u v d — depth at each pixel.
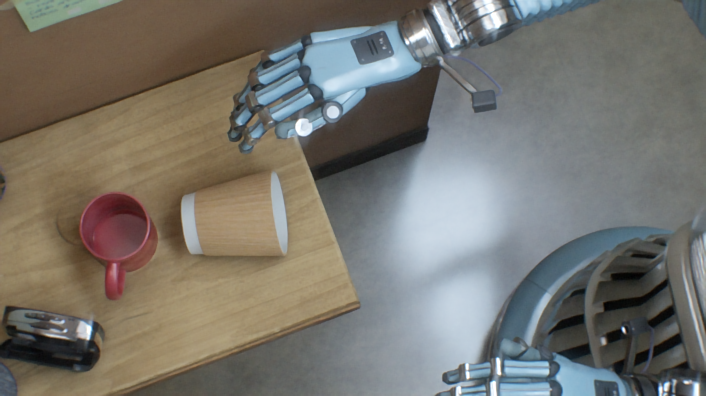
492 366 1.689
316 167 2.857
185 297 2.004
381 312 2.908
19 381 1.980
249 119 1.793
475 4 1.756
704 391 1.787
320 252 2.017
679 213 2.952
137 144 2.042
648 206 2.954
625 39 3.017
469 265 2.927
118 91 2.027
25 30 1.707
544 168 2.966
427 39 1.765
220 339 1.994
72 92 1.963
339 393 2.878
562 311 2.423
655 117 2.988
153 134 2.045
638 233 2.708
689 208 2.954
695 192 2.961
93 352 1.988
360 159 2.919
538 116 2.985
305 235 2.021
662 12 3.029
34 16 1.668
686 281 1.867
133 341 1.992
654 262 2.033
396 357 2.892
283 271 2.012
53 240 2.015
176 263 2.012
